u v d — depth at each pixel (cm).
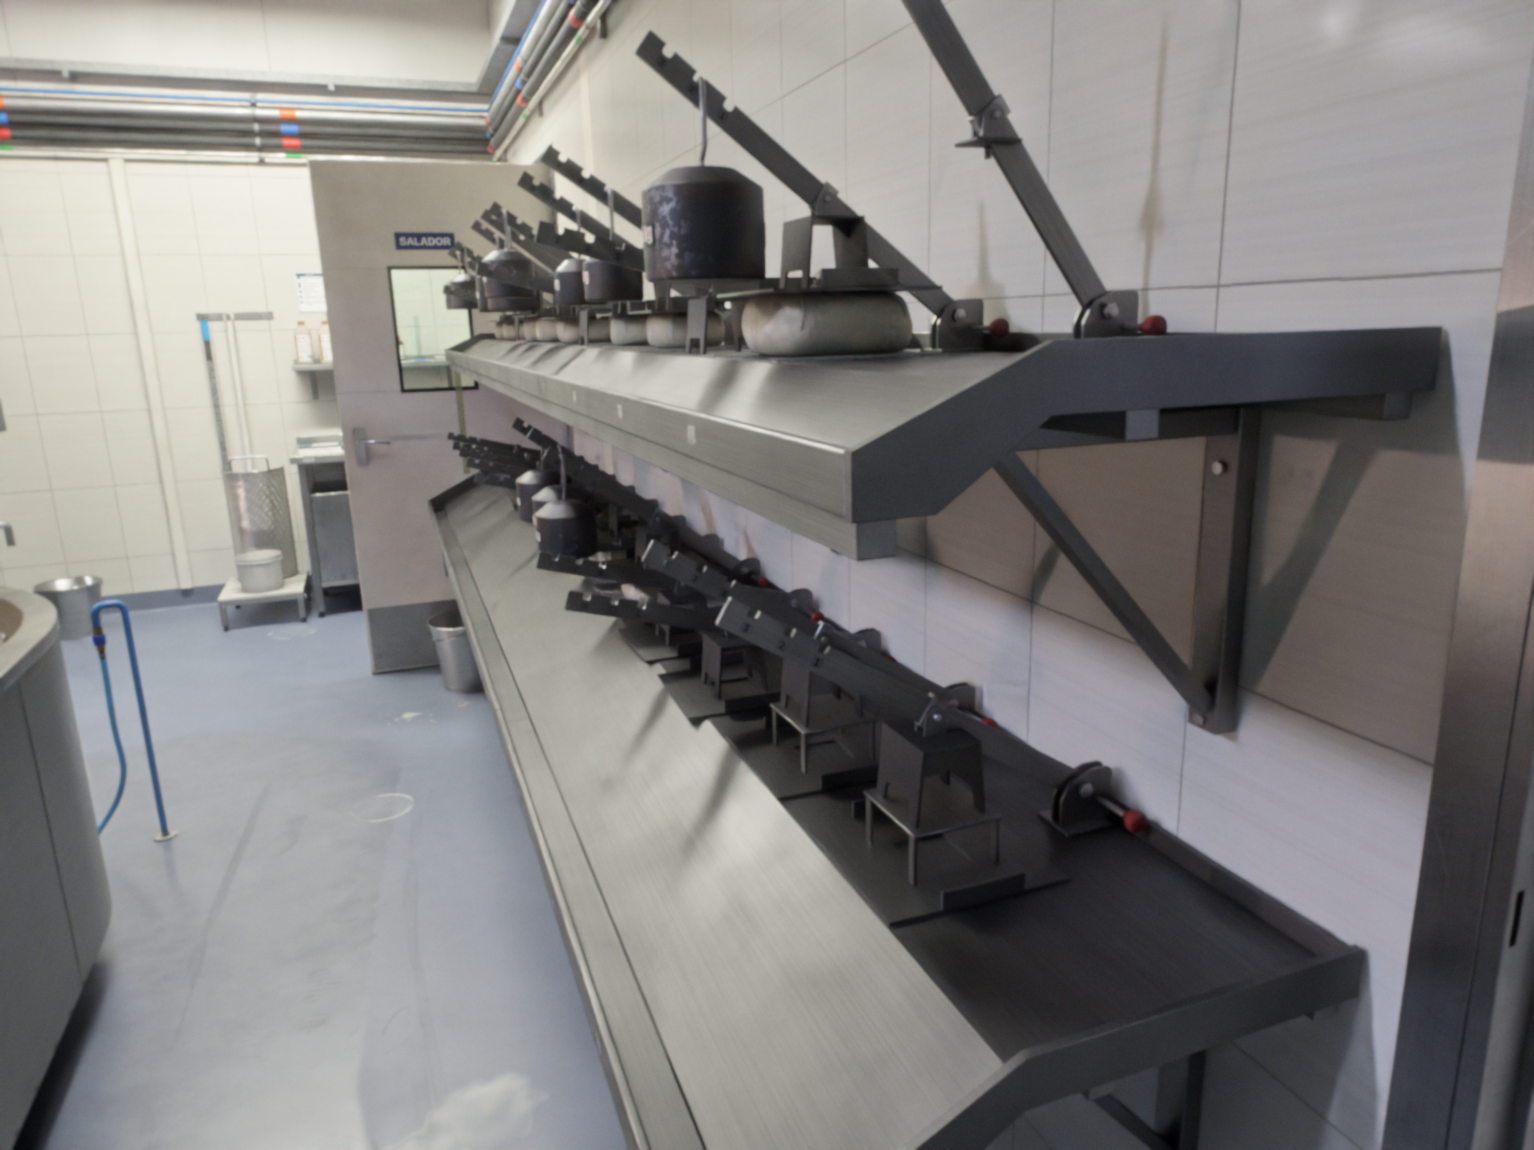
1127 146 110.8
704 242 116.3
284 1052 217.2
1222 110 98.2
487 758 363.2
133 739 388.7
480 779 346.4
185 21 518.0
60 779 218.6
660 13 265.2
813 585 208.9
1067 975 94.8
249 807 330.3
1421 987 87.8
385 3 547.9
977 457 66.9
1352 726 92.0
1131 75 109.1
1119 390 69.8
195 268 542.1
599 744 170.0
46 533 543.2
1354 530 89.6
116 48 510.2
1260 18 93.0
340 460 531.3
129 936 260.8
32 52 498.7
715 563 260.7
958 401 65.5
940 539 158.1
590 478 216.3
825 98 179.3
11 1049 179.2
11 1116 176.1
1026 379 67.0
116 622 549.5
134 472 551.9
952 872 112.1
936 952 98.7
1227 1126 112.6
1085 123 116.7
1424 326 79.1
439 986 237.7
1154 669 115.7
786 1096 92.1
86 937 223.4
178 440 556.2
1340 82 86.3
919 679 147.2
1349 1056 96.2
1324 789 95.6
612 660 197.1
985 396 66.1
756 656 169.5
